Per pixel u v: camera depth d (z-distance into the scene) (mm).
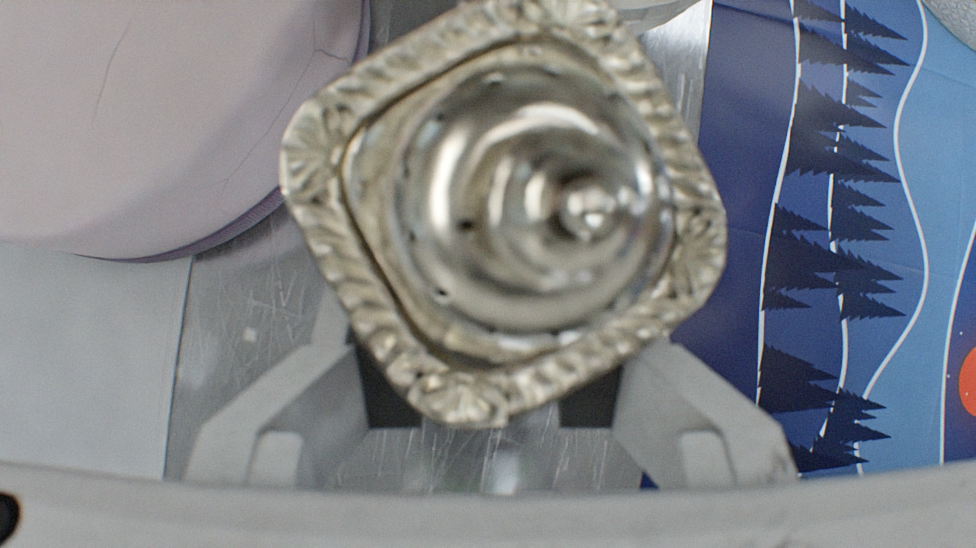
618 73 86
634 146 68
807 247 306
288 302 300
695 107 307
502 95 66
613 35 84
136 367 295
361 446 300
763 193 306
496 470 301
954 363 307
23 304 294
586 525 64
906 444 305
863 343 306
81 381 294
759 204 306
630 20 216
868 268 307
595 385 102
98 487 66
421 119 68
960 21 296
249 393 88
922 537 60
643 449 101
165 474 297
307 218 82
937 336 307
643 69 85
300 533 63
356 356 98
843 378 305
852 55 309
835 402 305
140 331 295
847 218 307
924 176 309
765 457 79
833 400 305
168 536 61
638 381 97
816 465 304
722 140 306
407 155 68
